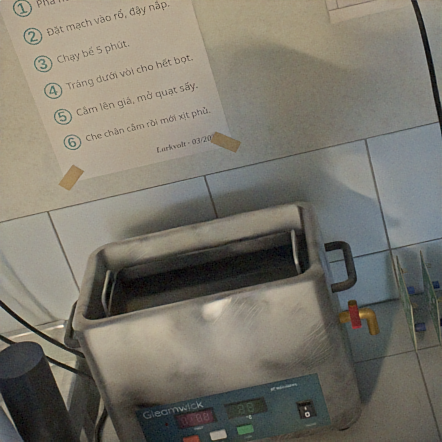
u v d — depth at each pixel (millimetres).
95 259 1101
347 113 1142
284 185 1179
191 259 1108
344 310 1260
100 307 1064
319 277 968
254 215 1105
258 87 1124
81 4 1075
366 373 1137
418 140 1157
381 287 1246
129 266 1127
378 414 1073
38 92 1119
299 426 1042
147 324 980
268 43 1101
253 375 1011
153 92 1122
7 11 1076
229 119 1141
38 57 1100
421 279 1242
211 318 979
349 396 1032
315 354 1001
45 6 1075
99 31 1089
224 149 1158
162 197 1182
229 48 1103
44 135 1144
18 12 1077
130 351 994
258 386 1017
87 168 1162
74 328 992
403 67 1118
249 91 1126
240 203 1188
